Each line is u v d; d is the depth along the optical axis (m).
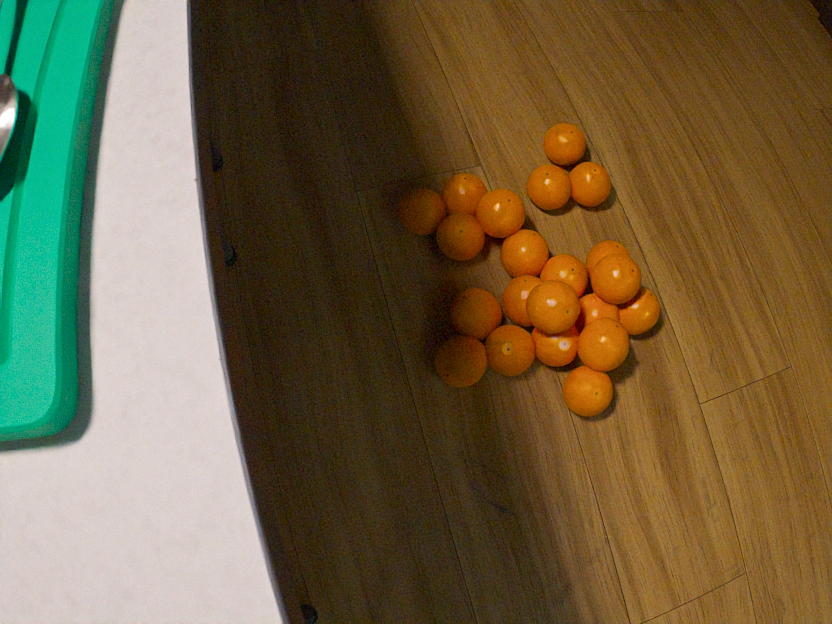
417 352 0.950
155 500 0.163
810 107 1.185
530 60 1.169
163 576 0.155
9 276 0.173
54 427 0.162
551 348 0.884
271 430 0.901
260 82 1.132
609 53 1.190
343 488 0.875
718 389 0.937
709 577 0.826
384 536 0.851
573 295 0.838
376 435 0.904
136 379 0.175
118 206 0.196
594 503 0.872
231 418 0.172
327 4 1.218
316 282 0.986
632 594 0.821
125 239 0.192
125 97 0.214
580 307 0.916
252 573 0.157
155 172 0.201
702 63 1.202
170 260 0.189
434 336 0.959
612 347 0.833
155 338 0.180
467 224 0.938
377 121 1.100
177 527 0.160
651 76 1.173
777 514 0.860
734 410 0.925
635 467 0.892
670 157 1.097
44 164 0.185
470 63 1.159
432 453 0.896
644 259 1.017
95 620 0.148
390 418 0.913
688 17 1.261
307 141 1.082
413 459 0.892
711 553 0.841
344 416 0.912
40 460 0.164
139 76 0.218
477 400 0.926
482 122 1.106
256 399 0.917
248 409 0.192
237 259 0.997
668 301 0.990
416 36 1.184
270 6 1.216
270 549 0.162
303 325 0.960
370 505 0.867
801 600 0.802
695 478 0.885
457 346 0.877
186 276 0.187
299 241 1.010
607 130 1.112
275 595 0.155
